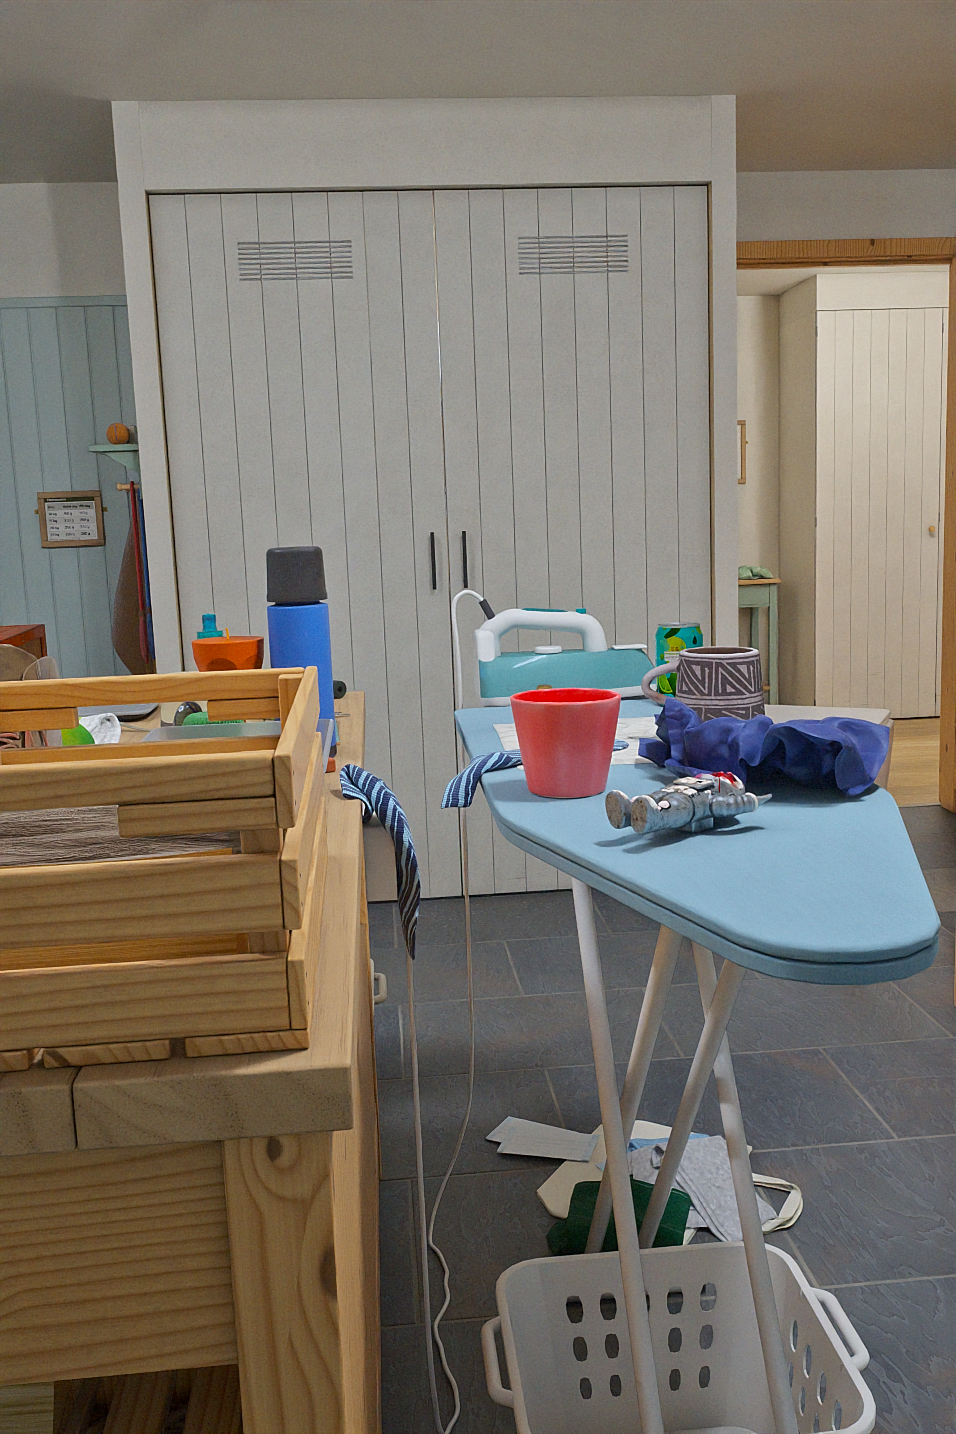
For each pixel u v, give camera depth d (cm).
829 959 76.8
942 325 635.3
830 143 399.9
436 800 376.5
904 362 635.9
